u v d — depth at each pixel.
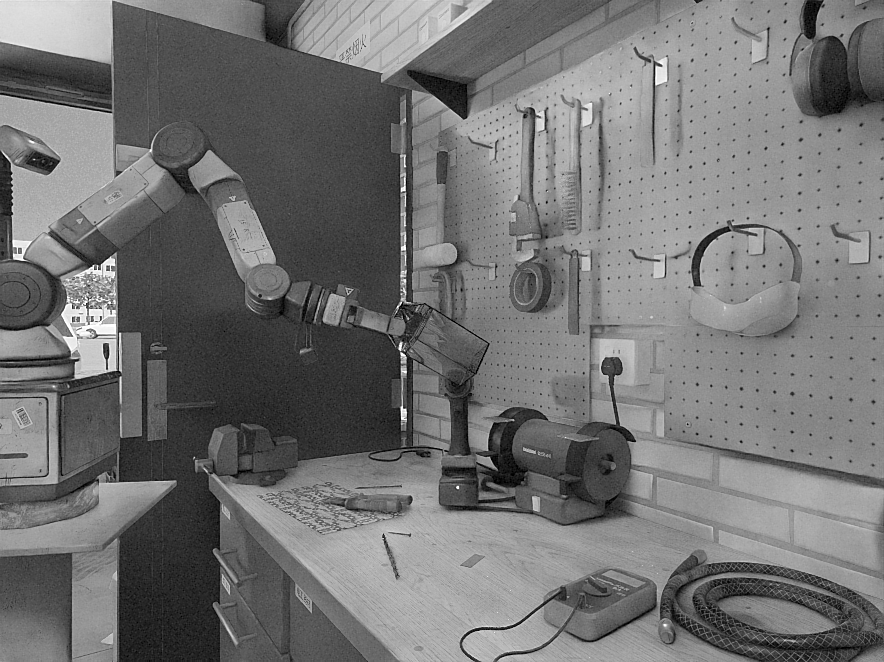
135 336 1.470
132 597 1.513
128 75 1.491
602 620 0.707
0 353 0.983
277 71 1.698
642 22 1.156
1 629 1.038
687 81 1.048
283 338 1.718
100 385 1.130
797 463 0.923
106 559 3.172
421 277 1.857
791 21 0.903
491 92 1.554
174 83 1.549
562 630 0.686
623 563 0.928
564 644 0.697
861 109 0.827
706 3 1.018
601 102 1.211
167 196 1.105
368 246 1.865
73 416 1.018
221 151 1.615
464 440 1.241
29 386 0.963
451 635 0.716
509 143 1.454
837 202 0.852
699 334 1.032
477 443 1.618
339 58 2.353
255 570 1.199
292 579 1.012
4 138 1.099
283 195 1.712
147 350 1.522
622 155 1.167
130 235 1.103
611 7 1.218
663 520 1.126
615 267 1.184
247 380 1.662
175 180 1.107
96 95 2.558
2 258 1.165
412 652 0.680
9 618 1.035
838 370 0.853
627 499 1.199
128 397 1.464
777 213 0.921
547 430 1.156
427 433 1.834
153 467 1.534
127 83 1.490
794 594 0.800
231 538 1.359
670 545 1.003
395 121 1.912
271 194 1.692
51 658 1.064
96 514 1.070
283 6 2.678
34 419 0.965
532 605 0.791
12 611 1.035
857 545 0.858
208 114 1.596
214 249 1.609
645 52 1.121
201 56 1.585
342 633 0.802
